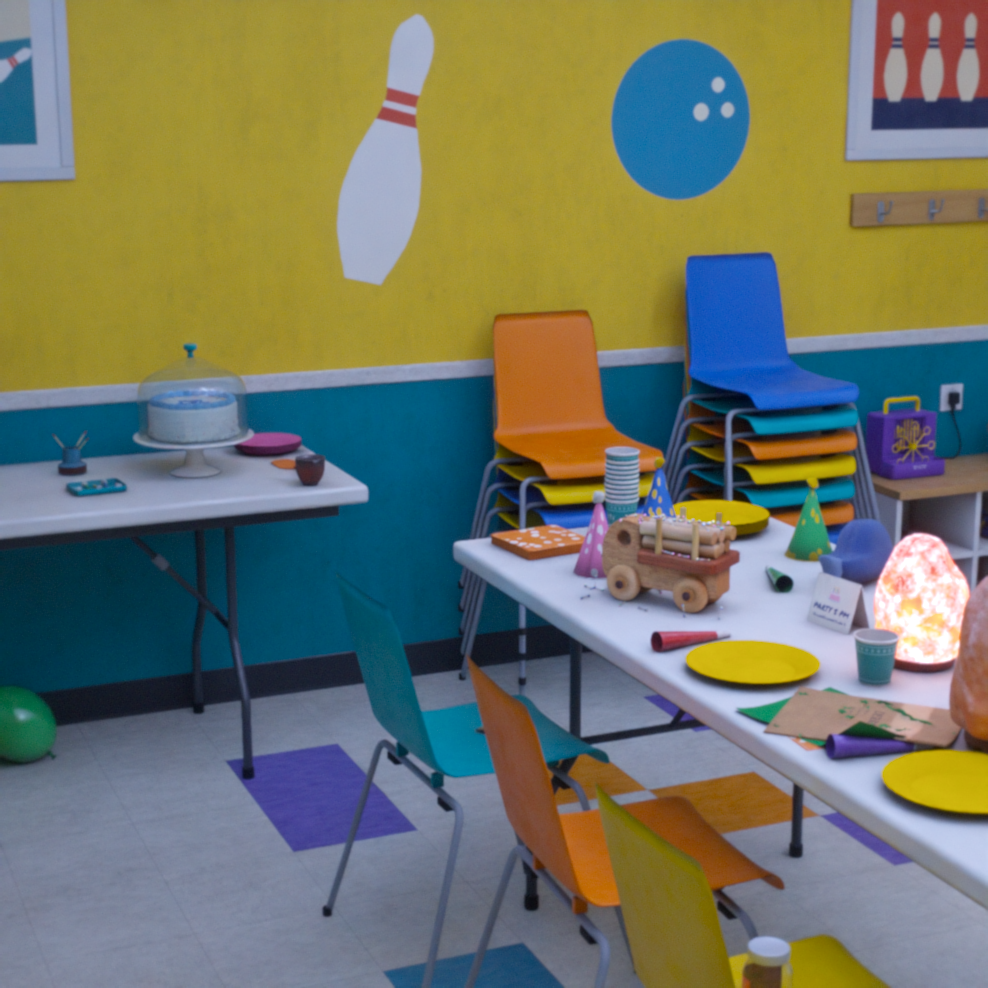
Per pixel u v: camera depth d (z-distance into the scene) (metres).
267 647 5.111
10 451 4.706
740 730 2.836
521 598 3.605
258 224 4.840
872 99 5.510
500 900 3.236
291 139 4.826
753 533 3.995
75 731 4.870
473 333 5.157
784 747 2.736
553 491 4.776
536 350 5.120
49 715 4.626
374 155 4.927
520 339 5.104
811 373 5.303
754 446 4.989
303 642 5.151
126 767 4.618
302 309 4.939
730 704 2.920
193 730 4.876
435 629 5.310
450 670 5.352
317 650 5.174
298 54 4.785
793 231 5.507
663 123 5.254
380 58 4.876
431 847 4.141
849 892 3.912
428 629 5.301
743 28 5.292
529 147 5.103
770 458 5.005
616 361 5.352
